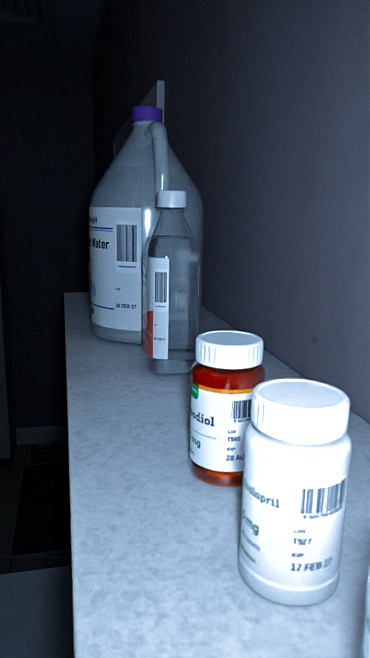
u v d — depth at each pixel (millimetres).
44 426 4046
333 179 467
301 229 533
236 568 246
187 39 968
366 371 425
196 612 219
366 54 411
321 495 212
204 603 224
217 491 313
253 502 224
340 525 223
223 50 762
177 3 1038
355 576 242
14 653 1069
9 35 2926
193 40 926
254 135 652
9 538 2897
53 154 3636
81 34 2889
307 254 521
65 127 3615
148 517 286
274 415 211
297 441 209
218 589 233
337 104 456
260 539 223
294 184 545
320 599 224
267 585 224
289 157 555
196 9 900
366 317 423
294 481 210
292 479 210
